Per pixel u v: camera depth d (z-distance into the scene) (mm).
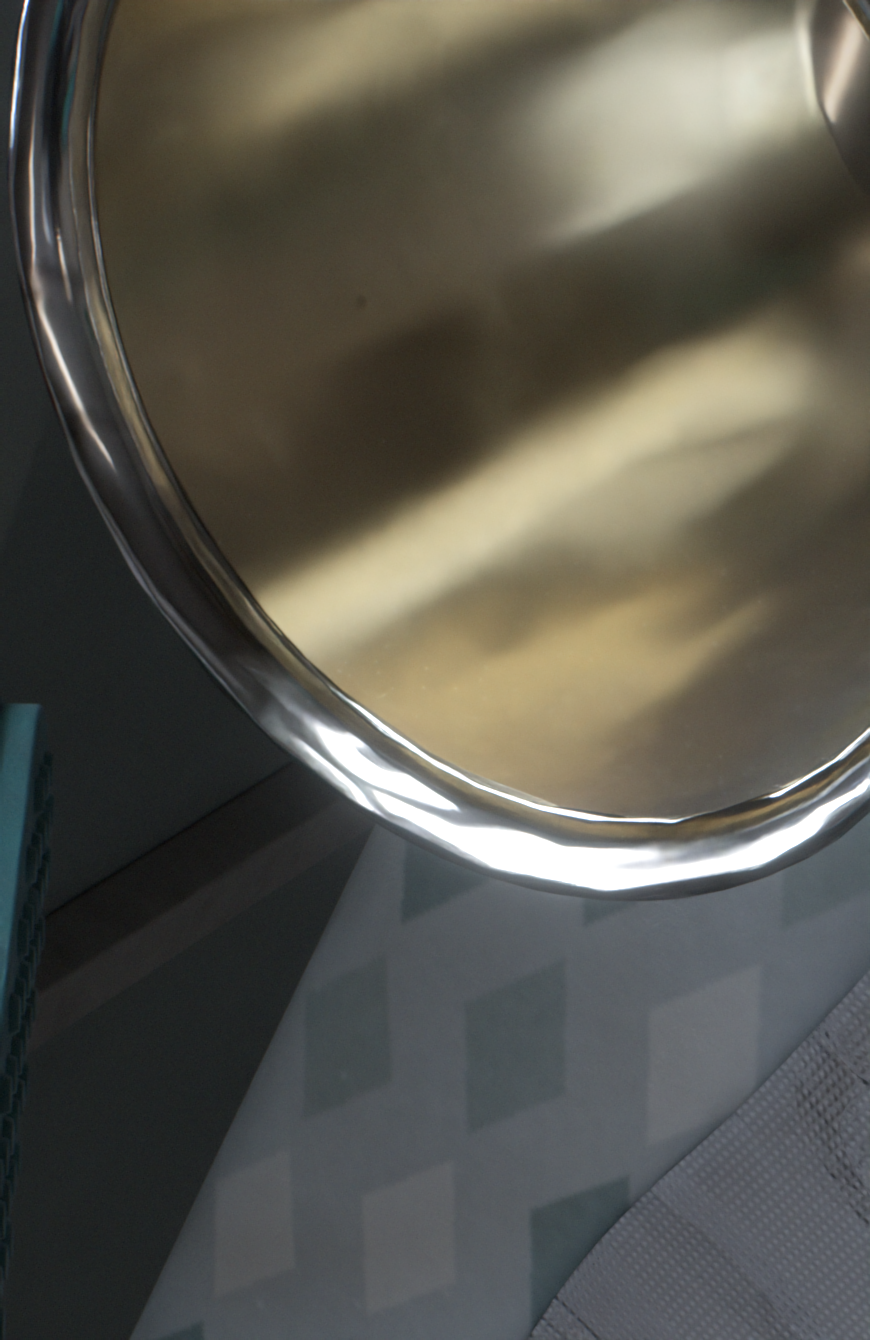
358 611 272
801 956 455
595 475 289
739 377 297
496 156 287
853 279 302
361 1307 536
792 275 301
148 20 251
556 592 281
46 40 247
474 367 287
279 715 265
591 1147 493
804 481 292
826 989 455
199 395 268
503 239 289
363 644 270
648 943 469
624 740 268
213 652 266
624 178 295
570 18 287
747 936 458
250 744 823
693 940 464
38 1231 955
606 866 254
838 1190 468
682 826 252
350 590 273
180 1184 1035
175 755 788
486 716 269
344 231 278
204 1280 556
